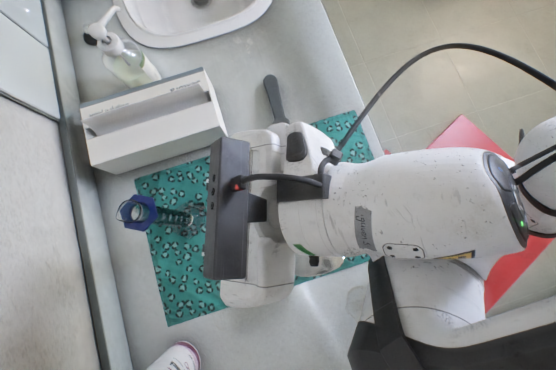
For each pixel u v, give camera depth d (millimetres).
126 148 502
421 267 243
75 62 623
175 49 622
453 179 196
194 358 478
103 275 502
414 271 243
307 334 504
